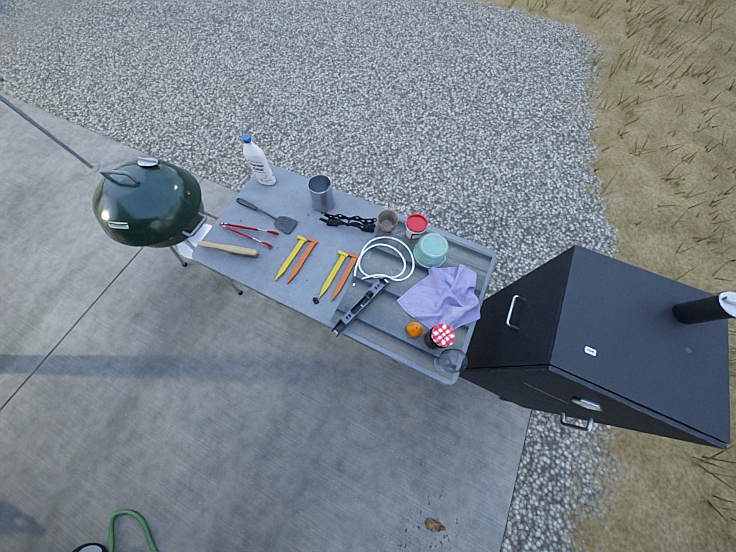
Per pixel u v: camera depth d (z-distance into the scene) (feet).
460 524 4.340
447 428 4.853
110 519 4.398
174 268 6.161
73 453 4.816
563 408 3.106
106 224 3.581
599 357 2.163
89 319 5.744
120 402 5.118
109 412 5.056
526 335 2.686
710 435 1.951
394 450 4.741
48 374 5.335
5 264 6.282
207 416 5.000
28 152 7.618
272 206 3.814
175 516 4.448
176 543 4.318
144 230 3.627
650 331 2.233
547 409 3.584
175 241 4.091
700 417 1.992
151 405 5.088
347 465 4.670
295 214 3.756
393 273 3.383
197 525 4.399
